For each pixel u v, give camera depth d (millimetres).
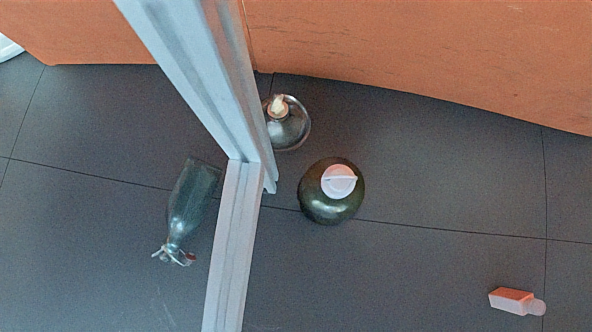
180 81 139
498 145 510
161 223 484
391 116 524
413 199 489
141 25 95
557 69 344
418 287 455
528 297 363
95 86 551
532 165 500
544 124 502
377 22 360
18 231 479
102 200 494
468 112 526
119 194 496
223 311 258
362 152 509
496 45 338
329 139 515
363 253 470
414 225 479
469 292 449
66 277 460
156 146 516
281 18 385
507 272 454
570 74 346
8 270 461
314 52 455
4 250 470
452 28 334
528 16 275
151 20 93
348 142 513
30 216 487
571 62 324
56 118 536
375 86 538
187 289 459
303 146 512
